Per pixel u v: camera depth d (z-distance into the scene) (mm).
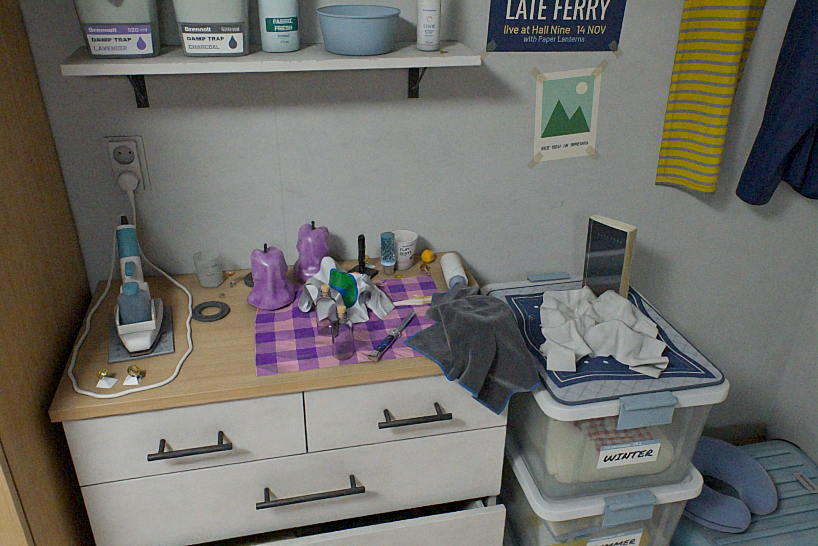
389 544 1371
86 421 1137
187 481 1239
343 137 1460
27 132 1190
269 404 1200
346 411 1244
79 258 1428
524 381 1244
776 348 2036
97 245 1456
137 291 1227
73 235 1401
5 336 1014
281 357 1236
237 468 1250
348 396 1229
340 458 1292
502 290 1590
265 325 1329
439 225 1608
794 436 2076
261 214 1501
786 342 2033
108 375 1185
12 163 1106
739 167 1712
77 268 1407
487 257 1677
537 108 1523
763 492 1656
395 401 1257
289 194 1493
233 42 1205
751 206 1776
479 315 1243
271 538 1482
